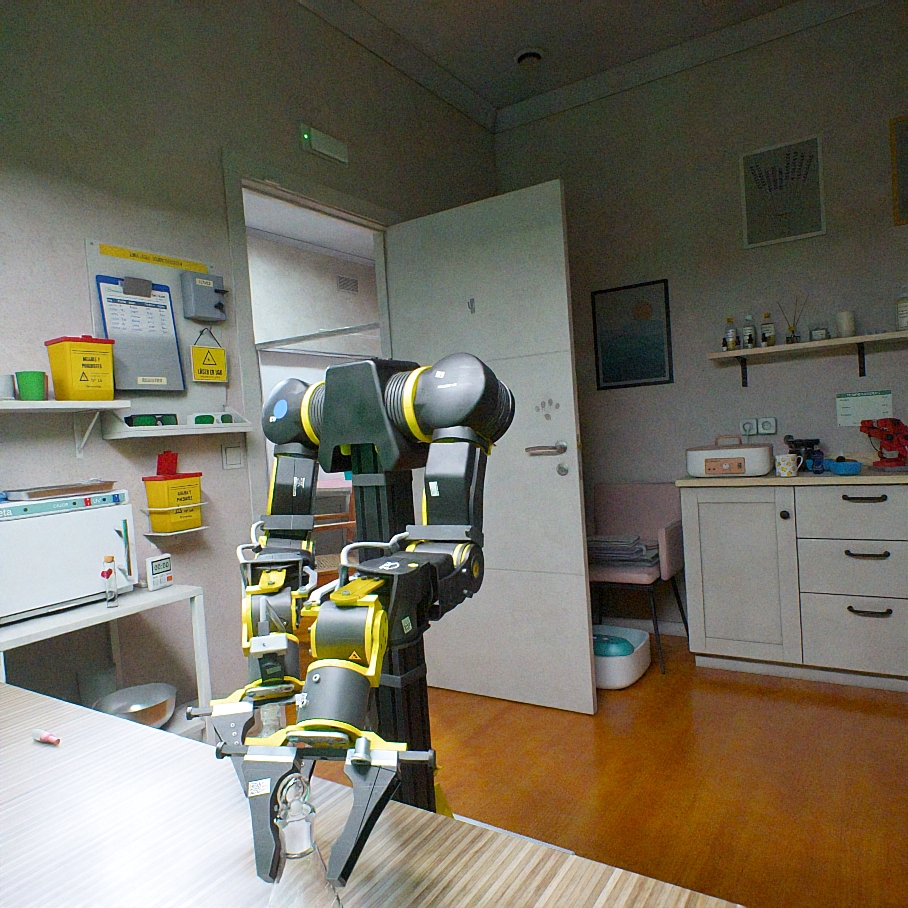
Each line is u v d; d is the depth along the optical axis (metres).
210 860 0.613
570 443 2.564
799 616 2.742
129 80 1.972
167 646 2.005
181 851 0.630
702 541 2.934
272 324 5.685
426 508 0.844
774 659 2.804
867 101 2.884
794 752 2.222
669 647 3.308
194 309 2.053
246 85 2.339
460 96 3.482
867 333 2.785
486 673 2.841
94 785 0.768
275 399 1.038
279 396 1.035
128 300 1.920
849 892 1.570
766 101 3.089
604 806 1.989
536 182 3.722
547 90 3.563
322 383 1.014
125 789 0.754
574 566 2.591
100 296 1.853
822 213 2.987
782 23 3.010
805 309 3.065
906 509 2.520
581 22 2.977
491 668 2.826
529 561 2.694
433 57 3.172
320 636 0.595
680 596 3.460
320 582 3.495
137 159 1.984
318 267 6.174
